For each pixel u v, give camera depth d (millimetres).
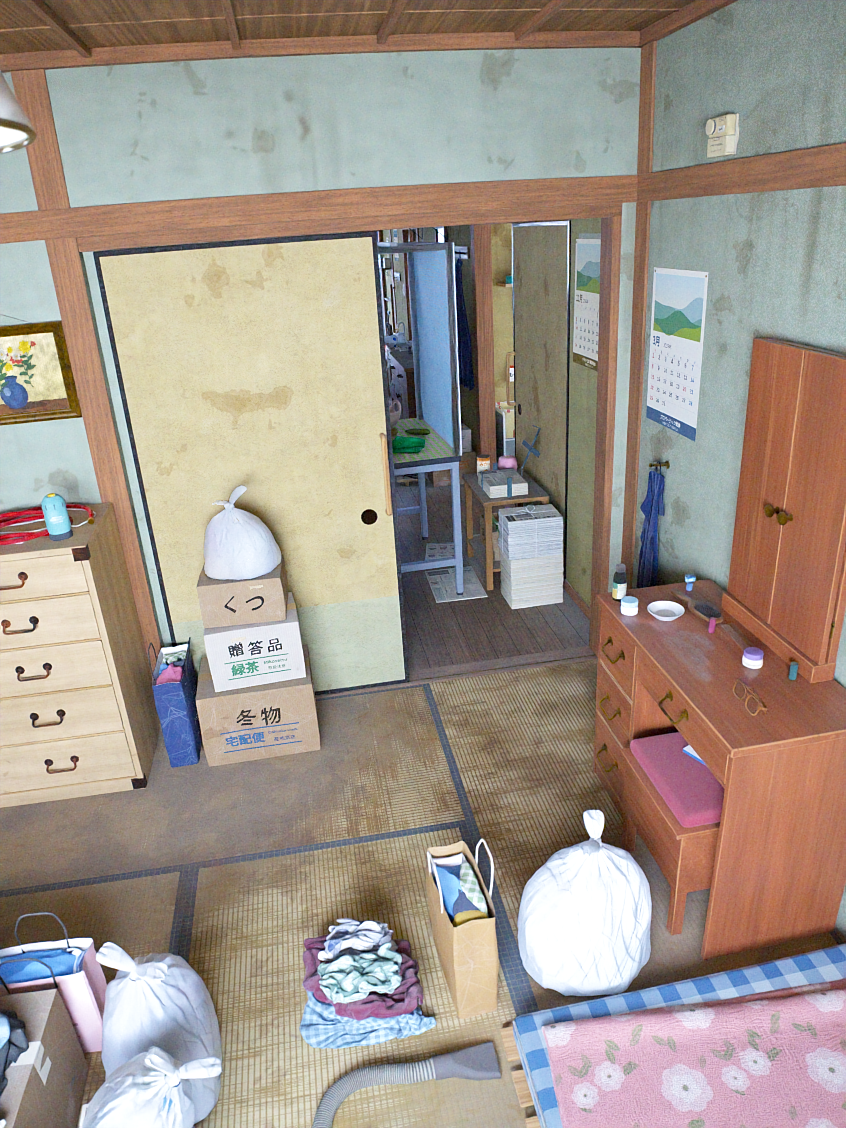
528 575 3878
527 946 1894
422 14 2173
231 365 2727
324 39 2356
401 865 2390
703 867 1997
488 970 1859
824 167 1752
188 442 2805
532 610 3912
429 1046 1840
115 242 2499
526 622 3799
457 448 3792
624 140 2644
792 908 1989
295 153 2494
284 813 2637
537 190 2649
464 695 3242
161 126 2399
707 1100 1583
